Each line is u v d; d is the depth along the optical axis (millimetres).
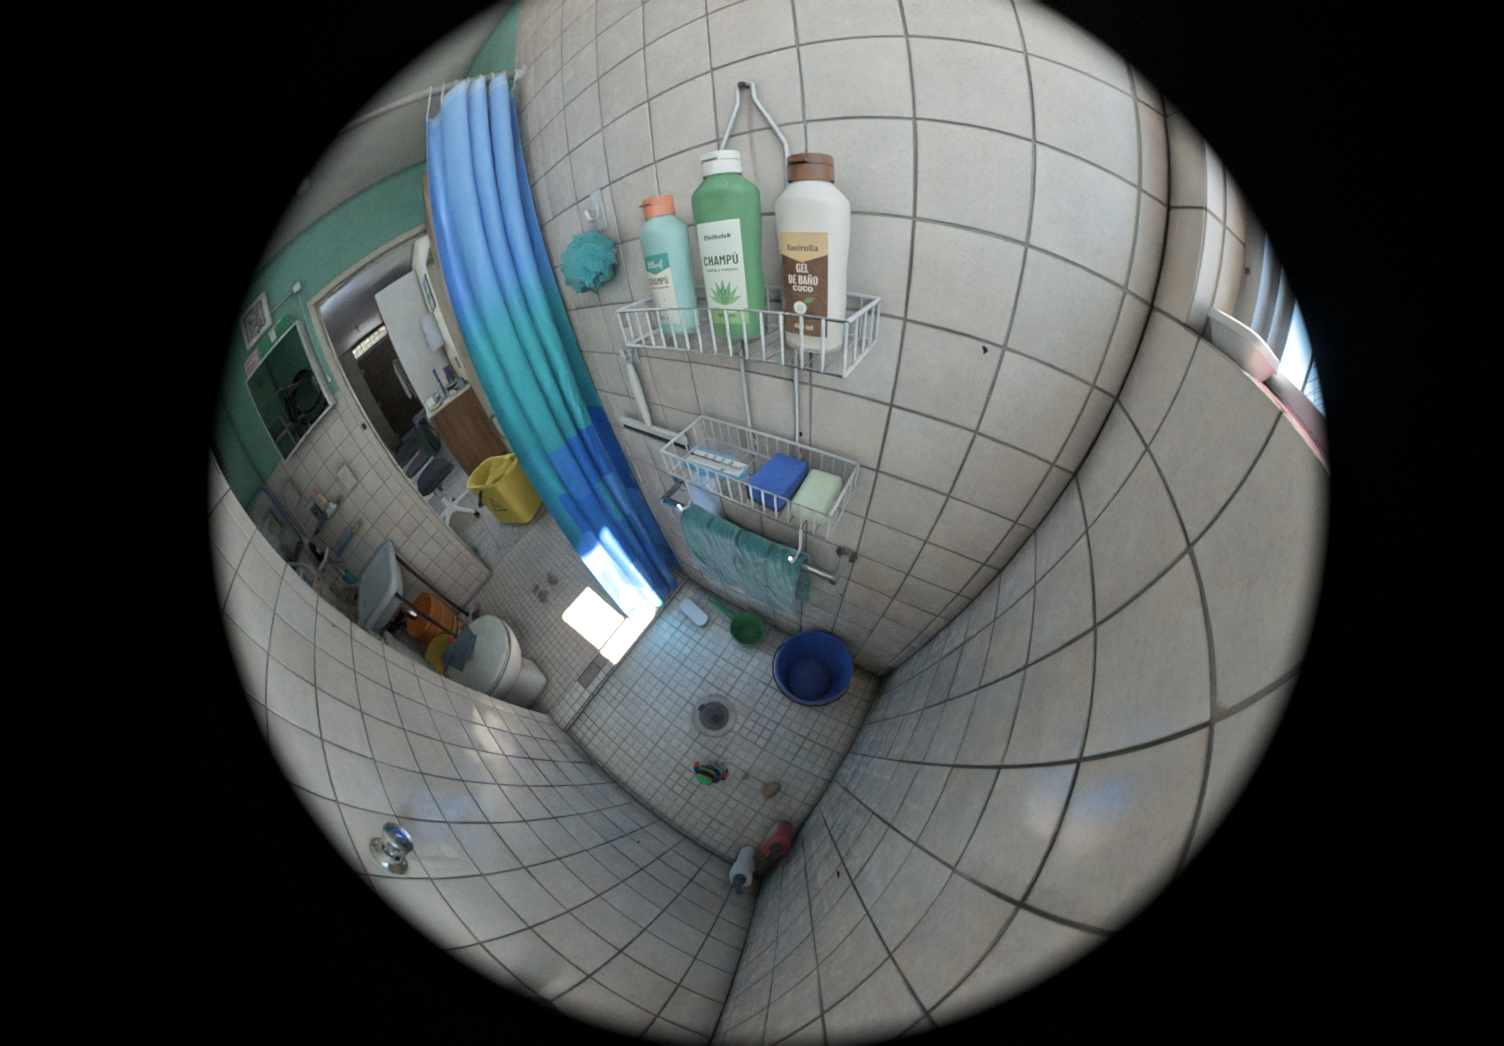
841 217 195
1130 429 167
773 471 488
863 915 127
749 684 1094
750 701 1046
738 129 203
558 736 821
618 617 1433
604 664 1120
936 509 446
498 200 282
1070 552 244
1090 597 180
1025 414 281
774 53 107
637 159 265
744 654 1181
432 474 1601
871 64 94
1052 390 244
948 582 534
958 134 124
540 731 748
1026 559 358
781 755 894
